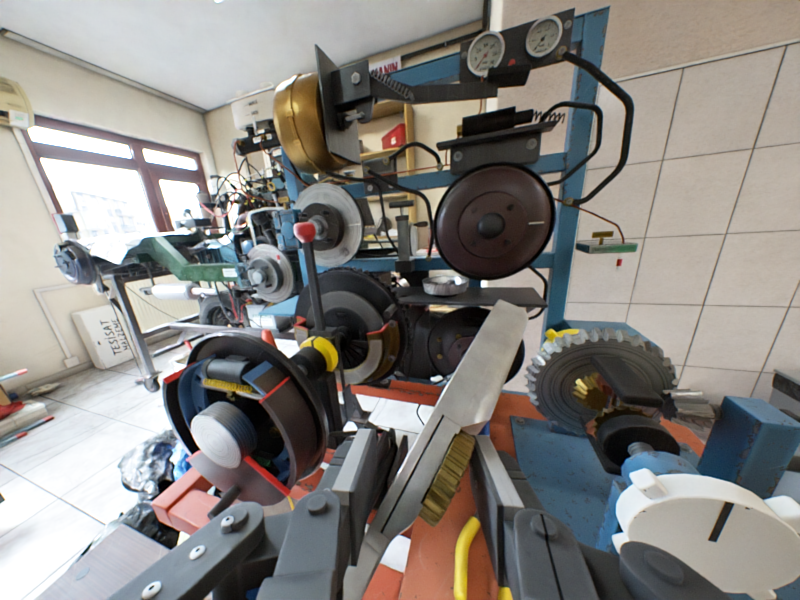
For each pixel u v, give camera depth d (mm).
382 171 719
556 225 646
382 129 2680
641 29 745
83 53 2180
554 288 675
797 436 241
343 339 497
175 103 3044
